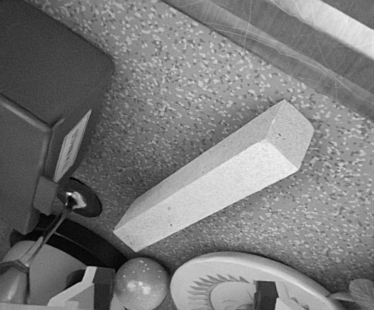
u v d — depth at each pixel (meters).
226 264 0.415
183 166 0.384
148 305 0.474
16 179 0.334
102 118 0.387
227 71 0.304
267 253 0.413
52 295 0.483
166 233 0.383
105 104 0.374
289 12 0.257
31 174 0.321
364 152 0.300
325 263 0.389
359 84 0.268
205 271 0.438
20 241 0.541
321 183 0.333
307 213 0.359
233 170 0.300
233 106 0.320
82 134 0.370
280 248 0.401
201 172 0.326
